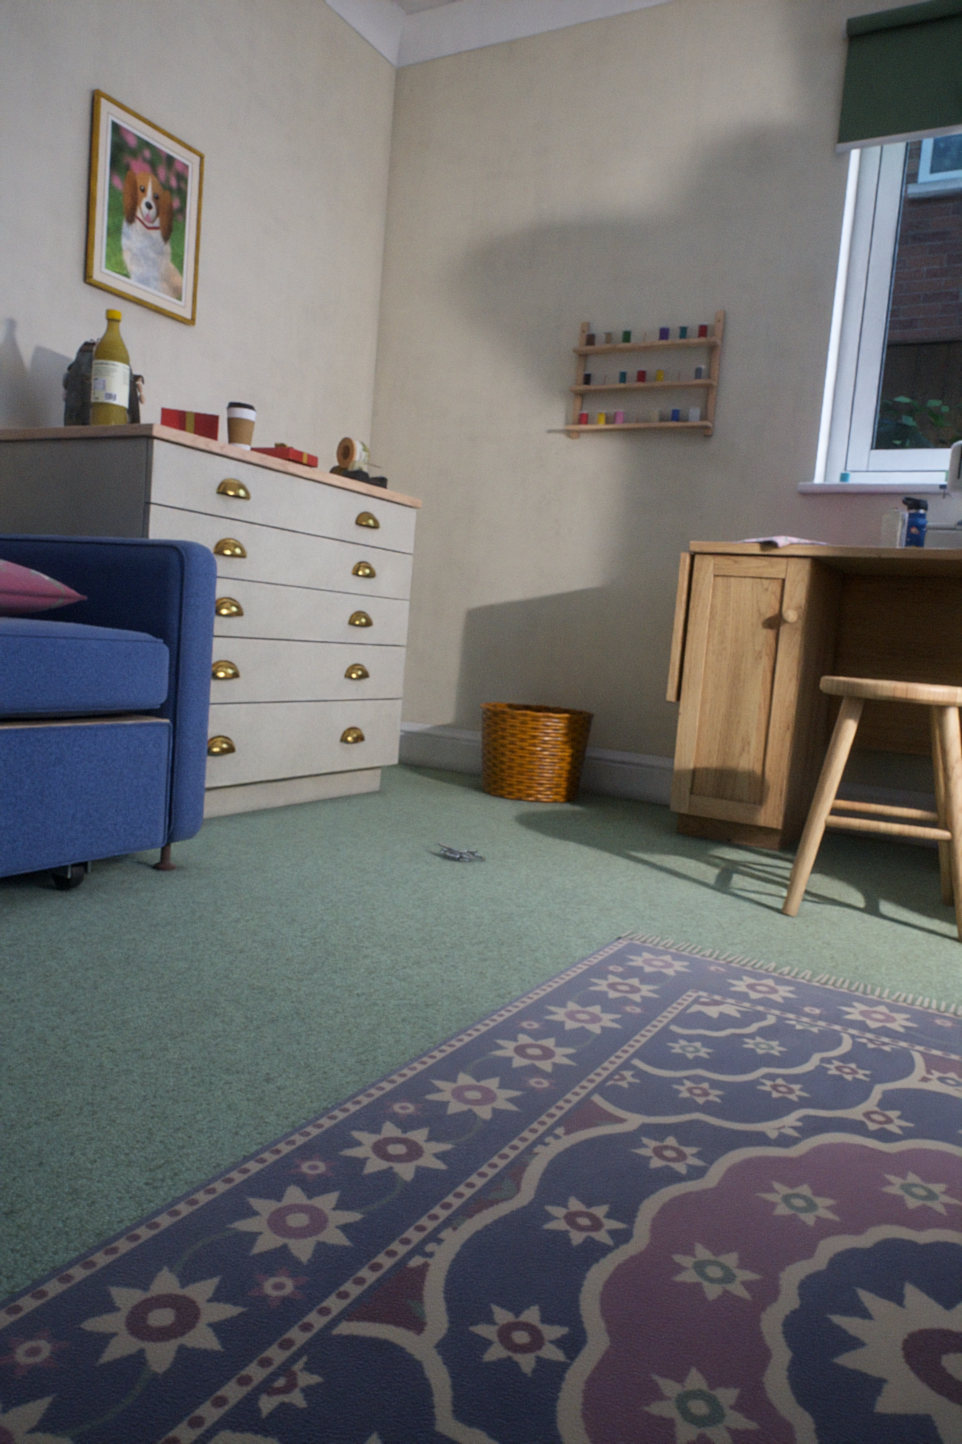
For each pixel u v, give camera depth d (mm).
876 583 2746
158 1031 1145
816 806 1897
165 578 1768
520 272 3300
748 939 1713
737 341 2964
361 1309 700
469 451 3422
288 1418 599
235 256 2962
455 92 3390
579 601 3246
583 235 3186
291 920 1607
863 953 1686
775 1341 702
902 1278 786
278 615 2399
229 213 2922
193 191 2774
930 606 2682
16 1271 719
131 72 2582
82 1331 657
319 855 2068
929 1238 845
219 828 2247
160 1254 741
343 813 2544
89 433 2091
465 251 3397
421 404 3507
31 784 1515
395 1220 808
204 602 1795
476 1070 1098
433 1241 784
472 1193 856
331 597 2564
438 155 3432
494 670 3410
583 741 3013
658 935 1692
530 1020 1254
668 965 1517
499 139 3316
